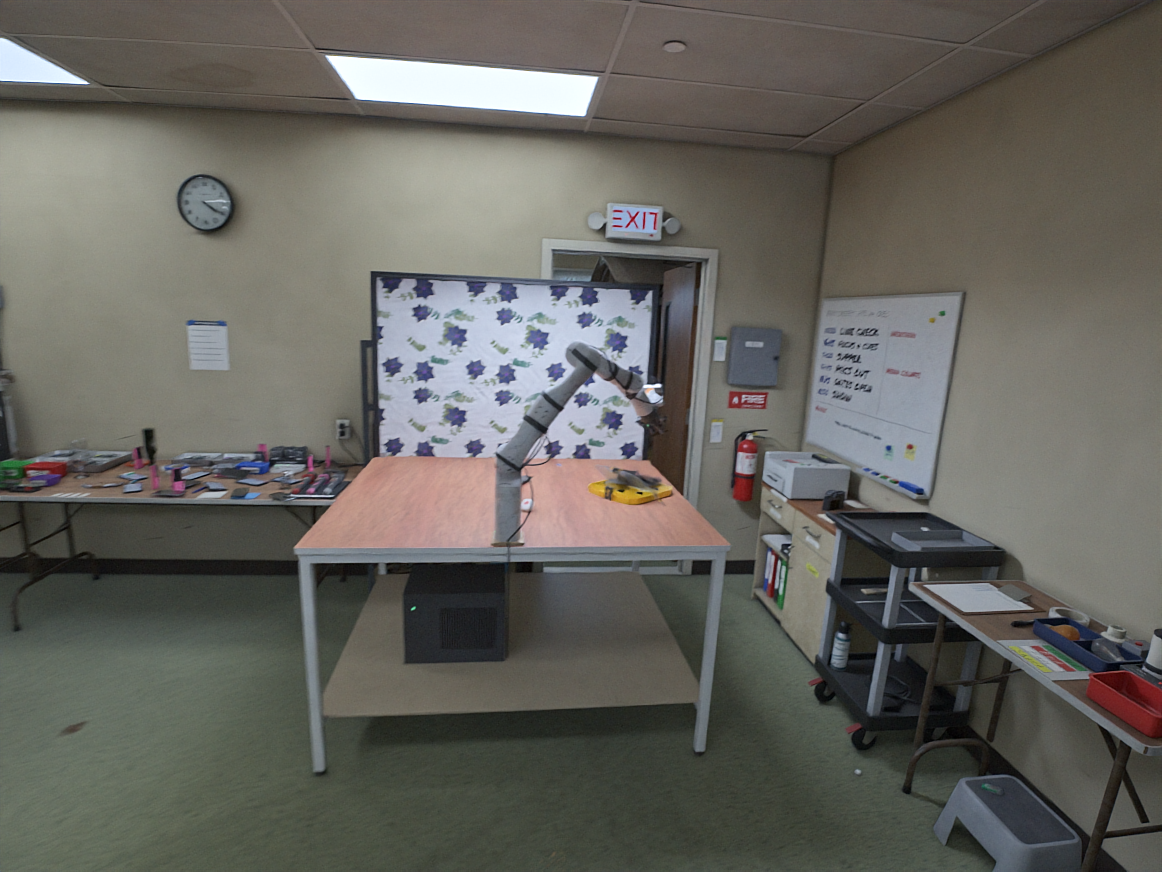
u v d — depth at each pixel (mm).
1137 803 1495
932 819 2039
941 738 2405
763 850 1899
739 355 3671
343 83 2734
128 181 3161
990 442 2332
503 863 1815
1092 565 1889
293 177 3252
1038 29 1923
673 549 2106
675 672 2482
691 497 3894
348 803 2009
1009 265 2248
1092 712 1386
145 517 3546
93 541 3541
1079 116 1947
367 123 3237
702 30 2102
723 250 3595
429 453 3222
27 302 3226
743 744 2395
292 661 2812
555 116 3106
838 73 2390
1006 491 2248
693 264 3844
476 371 3164
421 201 3352
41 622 3001
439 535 2099
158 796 1979
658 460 4742
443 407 3180
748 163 3504
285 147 3216
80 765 2085
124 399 3393
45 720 2297
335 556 1961
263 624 3125
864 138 3195
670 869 1820
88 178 3134
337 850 1825
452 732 2391
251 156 3206
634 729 2461
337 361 3483
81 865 1703
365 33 2225
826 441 3572
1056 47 2030
